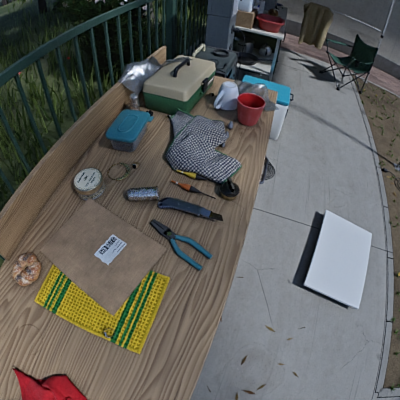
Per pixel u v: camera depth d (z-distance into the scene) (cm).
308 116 246.0
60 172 75.6
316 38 320.0
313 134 228.2
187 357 50.5
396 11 280.4
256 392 106.4
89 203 72.8
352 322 127.0
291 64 326.8
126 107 101.8
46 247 63.7
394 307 129.6
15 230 61.4
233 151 88.2
